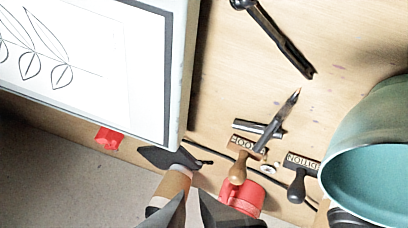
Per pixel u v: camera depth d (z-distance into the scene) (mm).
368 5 333
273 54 419
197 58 467
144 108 496
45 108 737
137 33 382
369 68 388
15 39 467
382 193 426
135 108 504
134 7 354
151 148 708
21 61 506
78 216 755
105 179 799
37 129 844
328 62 401
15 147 817
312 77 411
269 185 674
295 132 521
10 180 779
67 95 539
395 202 420
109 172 808
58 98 556
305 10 359
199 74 491
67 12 392
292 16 370
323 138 510
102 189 787
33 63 499
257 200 670
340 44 377
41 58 482
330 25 363
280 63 426
